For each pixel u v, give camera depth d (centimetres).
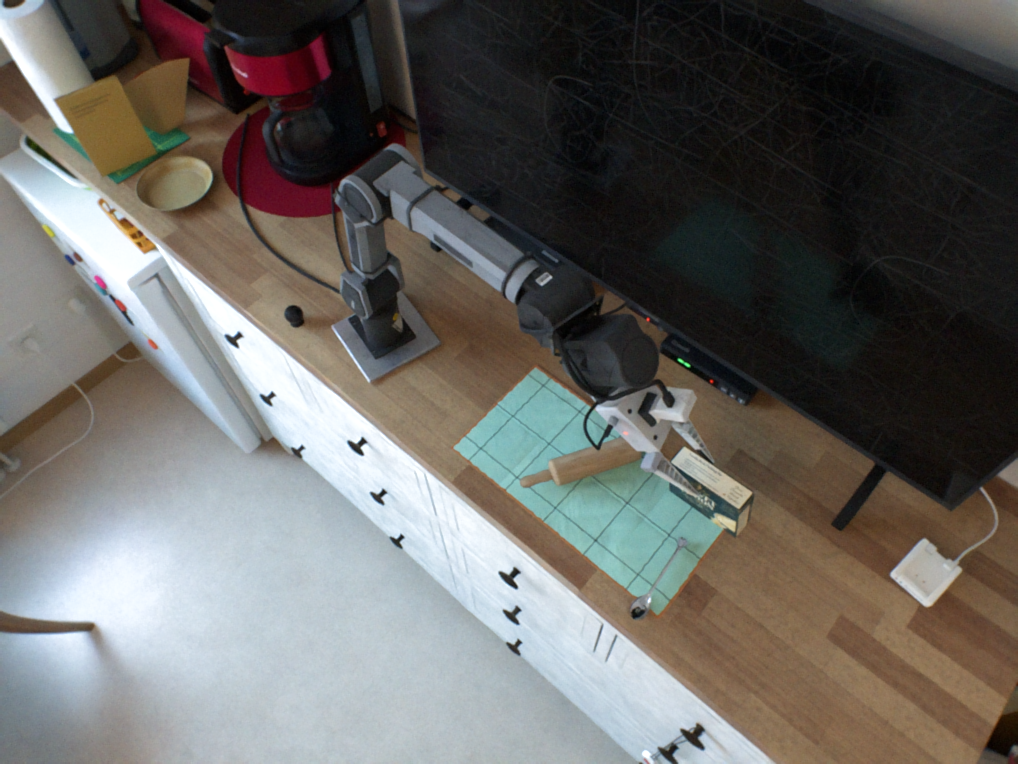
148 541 215.4
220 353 190.3
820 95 77.2
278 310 133.8
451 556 159.7
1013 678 100.2
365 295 113.6
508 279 83.5
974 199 73.5
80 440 232.7
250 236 143.1
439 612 203.8
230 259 140.2
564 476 112.5
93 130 144.0
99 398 240.5
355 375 126.5
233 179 150.8
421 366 127.3
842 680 100.4
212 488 223.7
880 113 74.2
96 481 225.4
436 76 119.5
